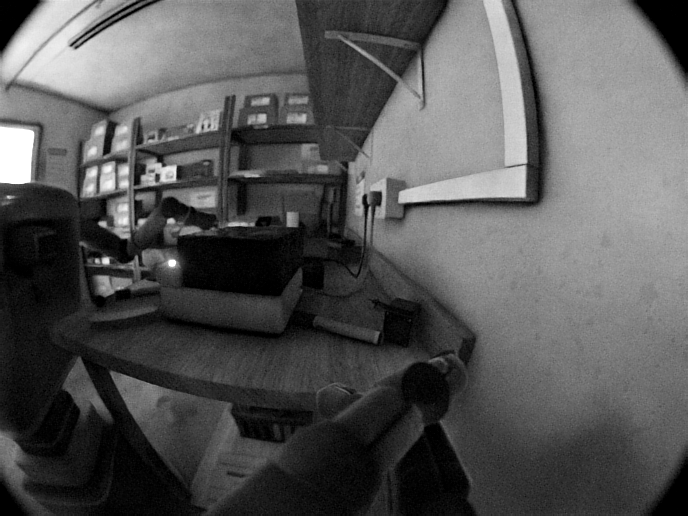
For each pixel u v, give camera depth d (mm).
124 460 333
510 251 156
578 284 89
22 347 122
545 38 67
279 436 711
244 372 213
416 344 285
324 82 443
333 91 489
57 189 228
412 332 280
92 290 1800
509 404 132
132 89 1326
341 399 83
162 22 677
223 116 1410
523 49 87
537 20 63
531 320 128
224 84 1686
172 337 250
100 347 186
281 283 266
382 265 523
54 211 215
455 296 243
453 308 246
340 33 262
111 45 632
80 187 1469
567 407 79
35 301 183
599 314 72
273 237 249
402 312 272
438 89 251
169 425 803
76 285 327
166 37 841
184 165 1882
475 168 199
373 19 223
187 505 380
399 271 428
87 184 1450
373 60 282
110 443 312
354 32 258
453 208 250
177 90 1639
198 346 243
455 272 246
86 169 1498
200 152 1863
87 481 170
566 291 99
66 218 265
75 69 609
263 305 269
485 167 182
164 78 1362
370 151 776
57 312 244
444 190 237
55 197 216
